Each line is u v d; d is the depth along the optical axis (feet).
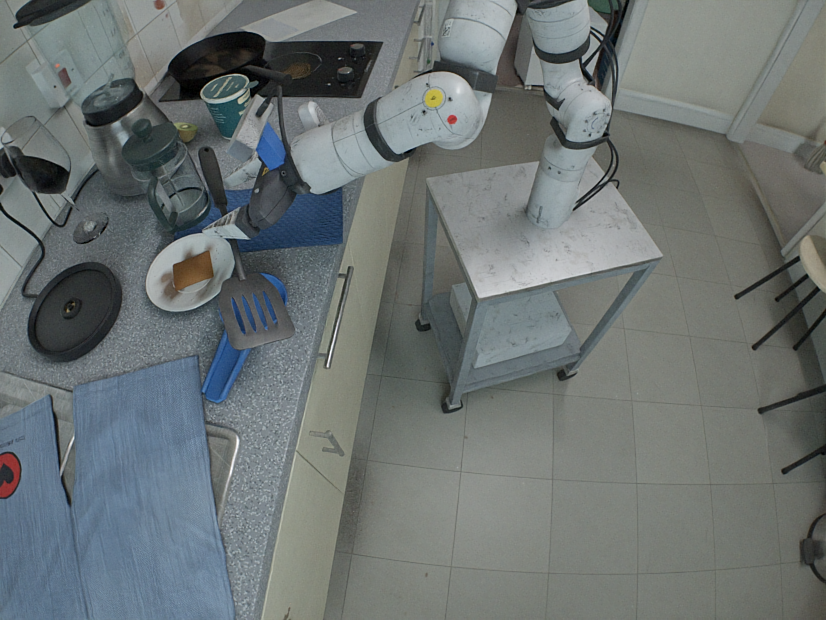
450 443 4.639
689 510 4.145
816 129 6.988
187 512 1.525
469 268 2.873
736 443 4.506
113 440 1.658
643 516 4.152
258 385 1.824
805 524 3.902
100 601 1.318
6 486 1.519
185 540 1.466
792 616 3.369
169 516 1.518
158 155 1.822
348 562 3.996
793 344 5.186
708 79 6.898
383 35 3.477
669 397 4.852
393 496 4.349
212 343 1.926
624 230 3.066
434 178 3.318
